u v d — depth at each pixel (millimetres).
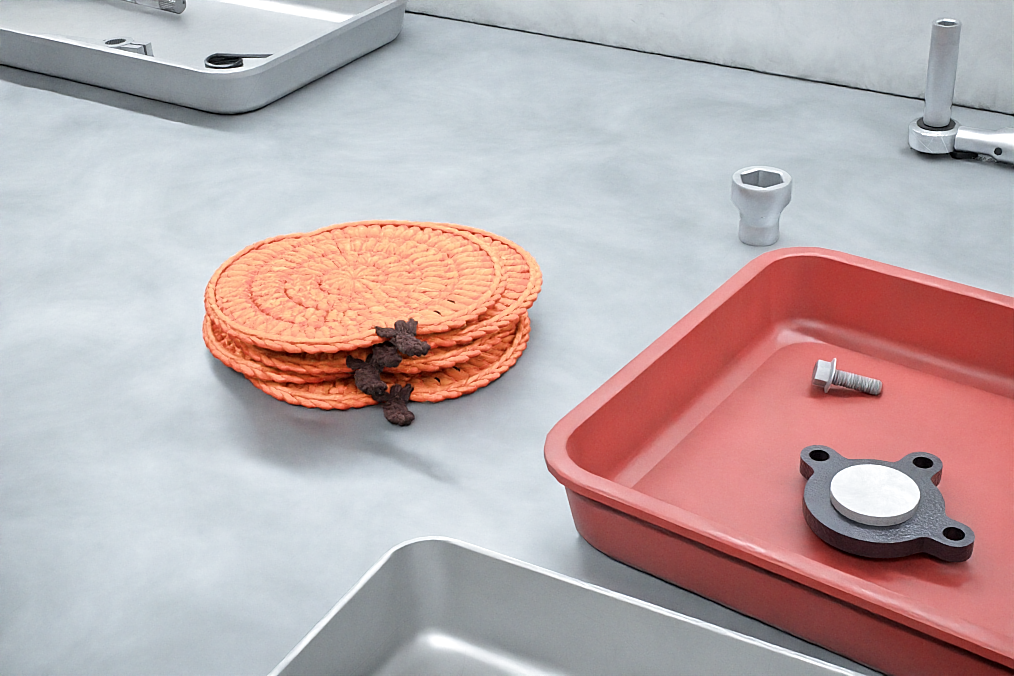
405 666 407
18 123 784
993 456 481
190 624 430
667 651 374
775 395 518
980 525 450
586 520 441
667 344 491
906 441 490
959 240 624
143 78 793
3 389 549
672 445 493
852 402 512
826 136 727
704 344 510
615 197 674
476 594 401
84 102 808
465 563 397
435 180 699
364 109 782
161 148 746
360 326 514
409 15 919
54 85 833
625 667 385
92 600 441
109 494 488
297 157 729
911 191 668
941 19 676
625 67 823
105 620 433
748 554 397
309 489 486
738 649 361
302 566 452
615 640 382
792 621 407
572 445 451
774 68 800
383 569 390
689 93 784
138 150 745
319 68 815
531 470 491
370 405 529
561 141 734
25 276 628
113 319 592
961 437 491
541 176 698
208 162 728
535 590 388
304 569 450
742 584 412
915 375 525
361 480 490
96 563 457
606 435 467
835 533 434
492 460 497
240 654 418
